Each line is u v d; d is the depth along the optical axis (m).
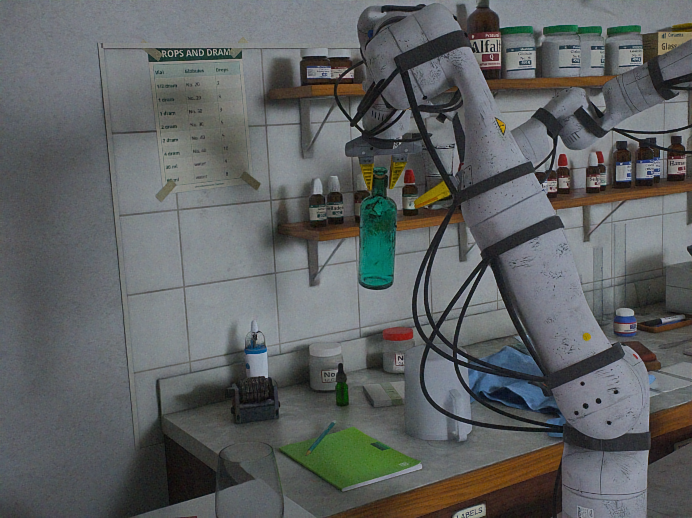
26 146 1.557
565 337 0.956
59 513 1.663
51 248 1.599
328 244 1.907
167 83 1.677
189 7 1.684
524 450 1.469
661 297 2.486
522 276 0.964
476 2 1.961
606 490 0.979
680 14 2.413
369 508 1.289
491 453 1.462
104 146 1.629
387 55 0.971
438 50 0.960
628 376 0.947
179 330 1.747
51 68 1.565
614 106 1.480
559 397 0.974
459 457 1.452
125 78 1.635
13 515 1.619
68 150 1.595
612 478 0.978
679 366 1.886
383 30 1.033
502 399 1.709
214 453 1.530
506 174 0.958
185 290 1.744
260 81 1.779
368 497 1.318
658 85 1.432
